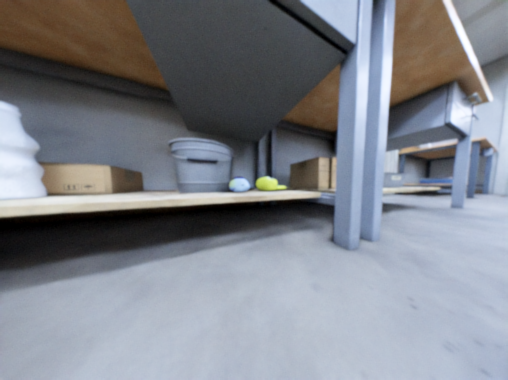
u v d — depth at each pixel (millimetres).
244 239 320
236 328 122
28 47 389
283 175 936
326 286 171
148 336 115
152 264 220
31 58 412
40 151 468
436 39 372
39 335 116
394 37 366
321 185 542
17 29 344
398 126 674
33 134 460
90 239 323
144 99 582
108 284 176
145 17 193
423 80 518
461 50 402
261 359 100
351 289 166
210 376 91
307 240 313
